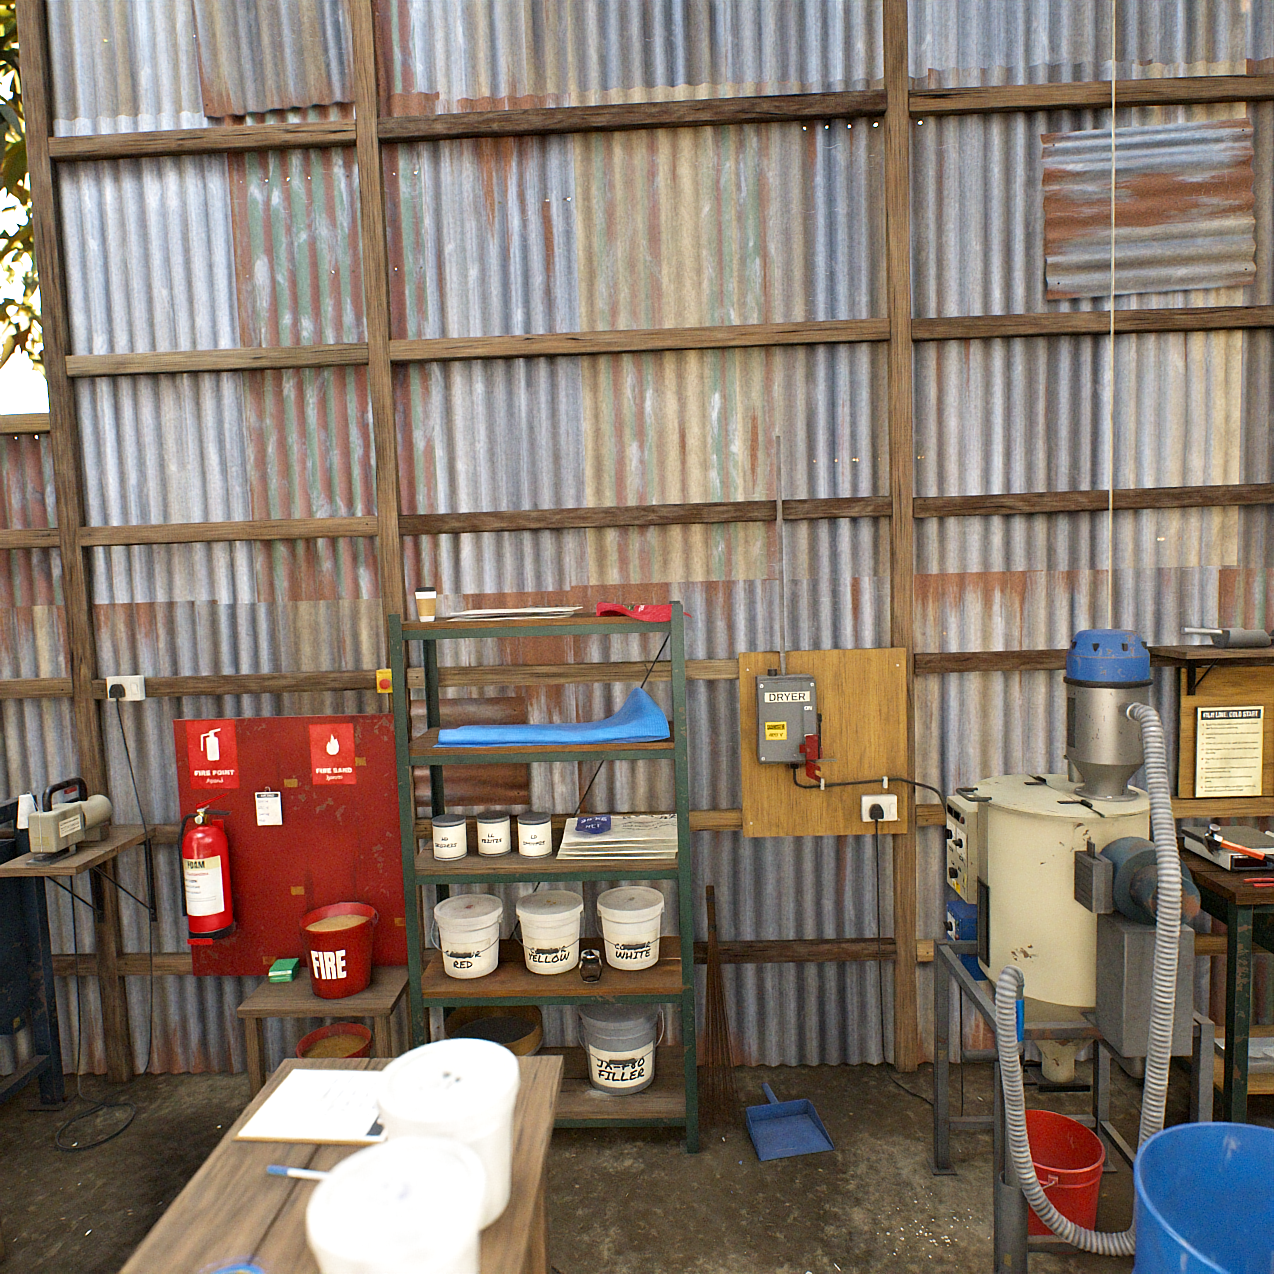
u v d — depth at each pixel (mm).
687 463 3060
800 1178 2611
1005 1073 1992
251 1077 2886
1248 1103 2885
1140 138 2885
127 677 3083
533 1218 1373
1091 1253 2283
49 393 3045
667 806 3159
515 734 2688
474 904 2901
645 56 2955
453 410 3063
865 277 2980
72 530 3083
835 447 3045
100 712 3201
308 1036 3071
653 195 2991
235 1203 1404
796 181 2955
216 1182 1456
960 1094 2998
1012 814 2186
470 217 3005
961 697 3093
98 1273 2327
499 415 3063
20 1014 3019
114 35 3002
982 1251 2305
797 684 2914
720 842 3156
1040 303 2970
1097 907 1979
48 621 3179
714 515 3003
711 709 3128
